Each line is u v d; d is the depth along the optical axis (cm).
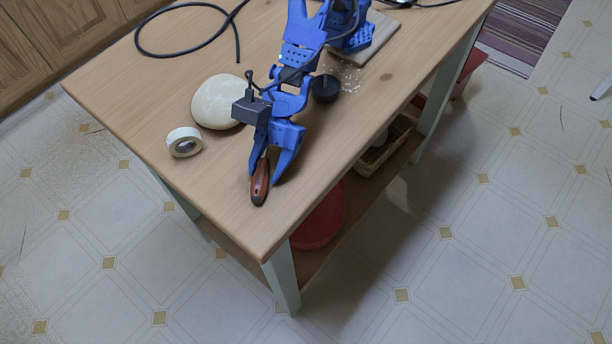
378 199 156.9
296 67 54.8
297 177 62.8
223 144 66.1
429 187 159.1
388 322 134.2
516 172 161.8
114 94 71.8
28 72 170.3
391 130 145.1
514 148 167.5
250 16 81.5
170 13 82.5
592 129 171.7
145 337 132.9
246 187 62.0
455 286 139.7
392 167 138.5
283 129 56.4
